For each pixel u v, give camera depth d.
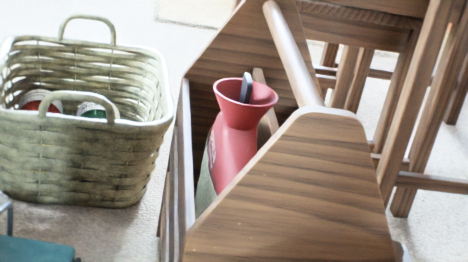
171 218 0.791
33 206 1.052
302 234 0.609
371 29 1.118
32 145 0.996
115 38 1.266
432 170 1.434
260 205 0.590
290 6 0.892
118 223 1.057
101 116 1.194
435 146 1.548
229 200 0.585
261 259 0.618
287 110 0.963
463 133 1.649
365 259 0.629
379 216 0.607
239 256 0.614
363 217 0.606
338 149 0.571
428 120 1.142
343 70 1.466
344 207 0.599
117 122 0.992
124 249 1.002
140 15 1.979
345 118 0.558
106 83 1.291
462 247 1.184
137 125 0.996
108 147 1.016
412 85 1.050
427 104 1.146
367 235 0.616
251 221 0.598
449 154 1.524
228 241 0.605
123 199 1.084
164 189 0.989
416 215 1.253
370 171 0.584
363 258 0.628
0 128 0.981
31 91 1.218
